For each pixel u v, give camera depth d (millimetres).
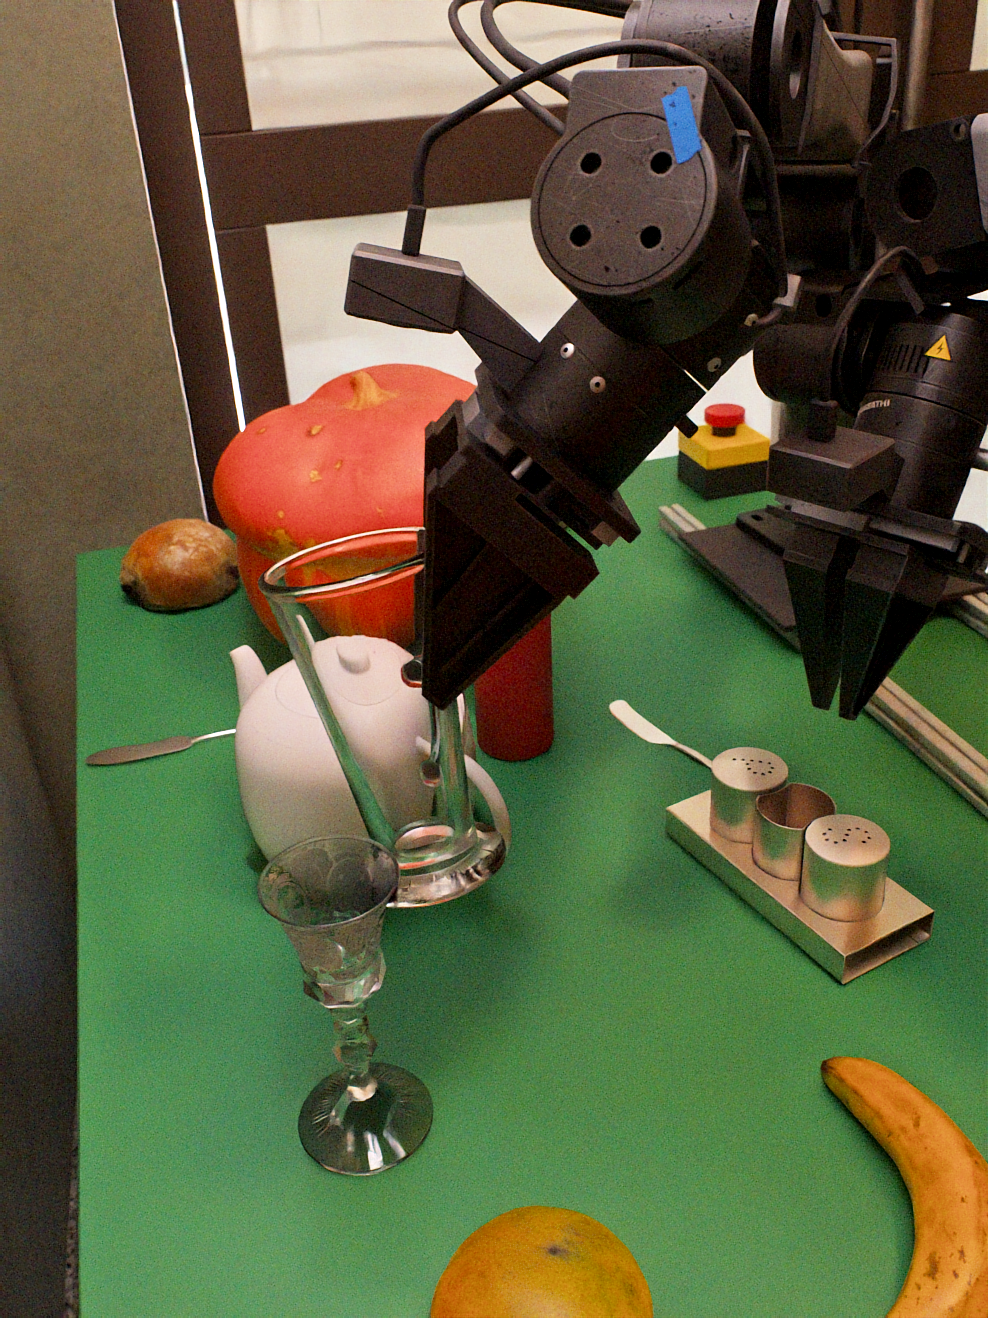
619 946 650
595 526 451
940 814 734
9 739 1425
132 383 1377
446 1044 597
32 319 1319
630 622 974
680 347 442
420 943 661
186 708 894
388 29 1326
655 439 466
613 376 445
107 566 1130
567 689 888
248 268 1386
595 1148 539
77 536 1443
